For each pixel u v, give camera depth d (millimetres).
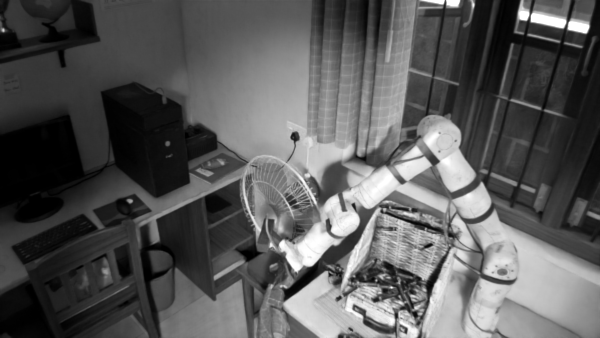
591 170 1264
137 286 1764
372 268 1374
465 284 1492
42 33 1758
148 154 1779
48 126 1683
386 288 1278
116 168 2119
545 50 1243
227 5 1939
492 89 1402
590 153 1237
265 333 1317
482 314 1237
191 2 2122
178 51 2290
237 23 1936
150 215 1799
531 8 1182
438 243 1262
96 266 1957
